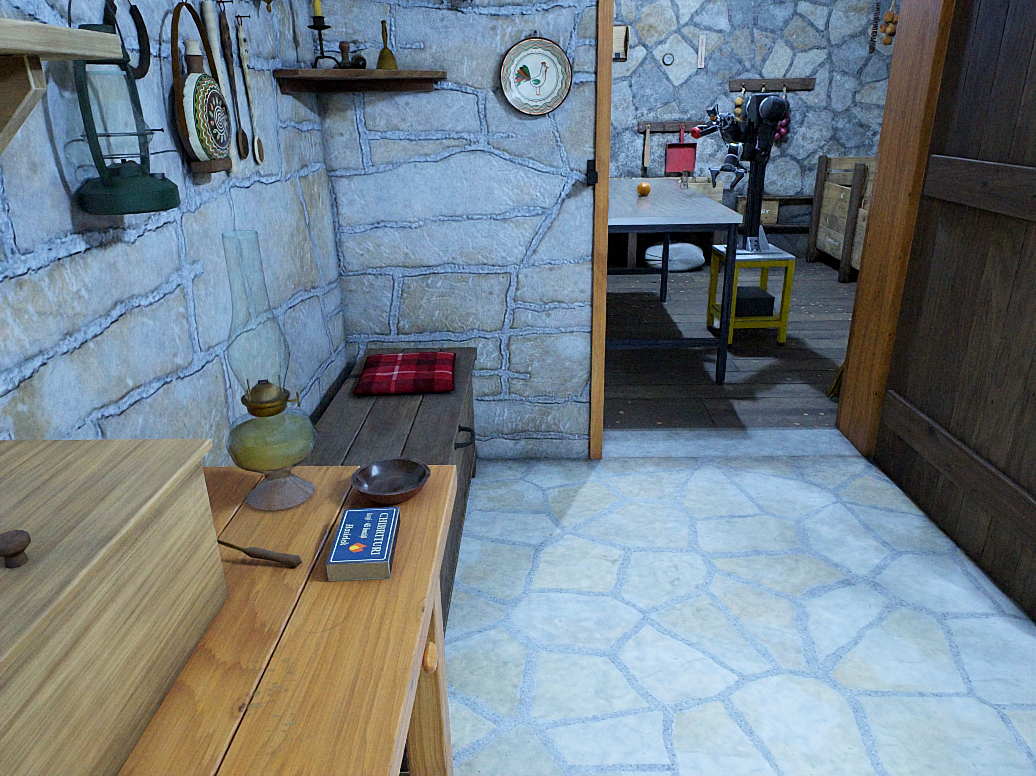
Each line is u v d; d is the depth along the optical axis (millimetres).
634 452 2720
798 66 5328
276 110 1883
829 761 1450
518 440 2669
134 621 586
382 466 989
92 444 689
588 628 1825
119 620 565
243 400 889
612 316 4410
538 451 2683
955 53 2076
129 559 579
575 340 2522
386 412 1957
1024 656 1708
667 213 3140
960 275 2076
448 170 2320
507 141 2284
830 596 1924
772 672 1676
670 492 2442
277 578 789
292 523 892
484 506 2379
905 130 2326
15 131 717
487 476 2569
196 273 1433
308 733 595
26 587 486
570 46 2181
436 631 1029
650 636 1794
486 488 2489
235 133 1620
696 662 1709
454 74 2214
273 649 690
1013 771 1421
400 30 2173
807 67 5330
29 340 959
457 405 1992
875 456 2591
